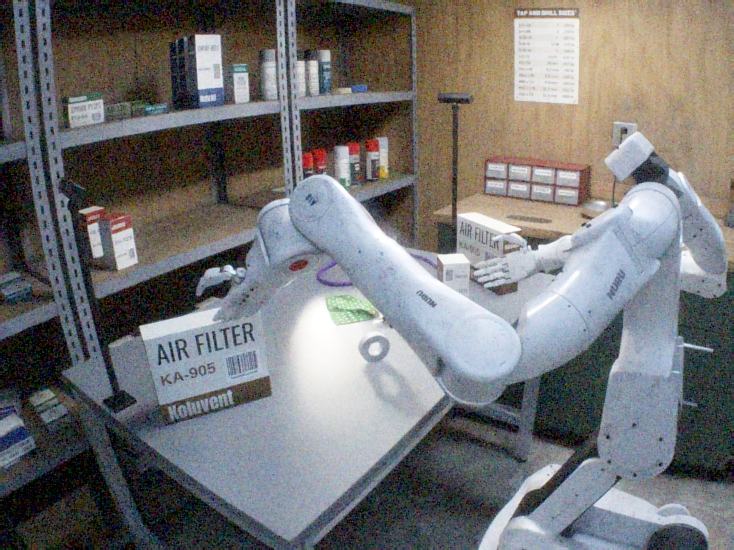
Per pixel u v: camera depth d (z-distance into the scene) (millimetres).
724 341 1504
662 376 815
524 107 2264
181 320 990
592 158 2162
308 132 2562
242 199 2214
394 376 1158
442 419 2257
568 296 600
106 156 1683
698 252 1028
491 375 547
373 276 642
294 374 1175
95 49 1540
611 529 1147
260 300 862
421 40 2436
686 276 1111
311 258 734
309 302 1556
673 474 1774
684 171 1942
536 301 612
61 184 908
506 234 1495
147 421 993
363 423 998
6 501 1435
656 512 1116
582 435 2002
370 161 2416
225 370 1018
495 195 2258
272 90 1944
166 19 1749
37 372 1571
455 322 587
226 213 1985
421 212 2758
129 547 1521
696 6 1684
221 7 1821
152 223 1896
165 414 974
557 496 1055
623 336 880
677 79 1837
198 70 1515
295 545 727
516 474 1892
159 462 952
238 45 2075
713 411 1584
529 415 1864
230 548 1567
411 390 1103
